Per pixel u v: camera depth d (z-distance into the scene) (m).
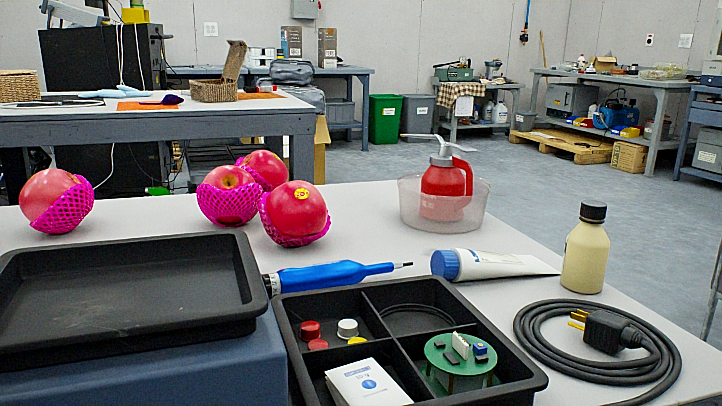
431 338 0.454
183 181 4.190
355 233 0.786
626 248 3.065
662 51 5.377
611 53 5.473
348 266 0.607
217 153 2.393
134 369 0.308
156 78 3.434
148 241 0.434
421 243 0.755
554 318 0.562
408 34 5.886
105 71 3.212
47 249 0.411
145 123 1.906
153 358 0.319
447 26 6.023
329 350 0.445
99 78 3.216
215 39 5.197
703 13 4.941
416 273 0.659
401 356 0.444
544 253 0.731
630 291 2.541
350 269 0.606
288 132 2.102
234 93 2.204
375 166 4.816
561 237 3.209
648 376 0.457
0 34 4.576
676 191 4.255
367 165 4.846
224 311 0.327
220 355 0.323
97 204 0.886
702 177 4.350
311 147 2.156
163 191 2.065
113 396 0.300
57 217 0.723
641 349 0.509
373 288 0.548
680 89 4.535
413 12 5.833
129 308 0.369
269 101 2.242
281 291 0.580
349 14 5.590
